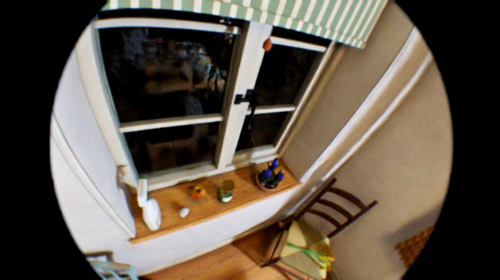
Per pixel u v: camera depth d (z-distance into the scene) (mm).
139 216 725
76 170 315
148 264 1091
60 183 310
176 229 737
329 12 442
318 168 1067
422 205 881
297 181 1096
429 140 822
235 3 338
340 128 785
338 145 913
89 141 385
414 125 884
